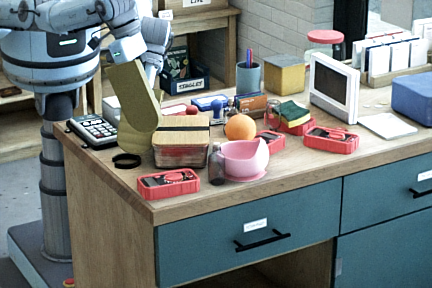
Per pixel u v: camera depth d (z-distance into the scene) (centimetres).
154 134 225.4
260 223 220.4
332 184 228.2
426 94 245.3
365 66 279.5
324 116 255.5
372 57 274.6
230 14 476.6
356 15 425.2
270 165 225.5
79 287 265.2
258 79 266.8
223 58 508.9
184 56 506.9
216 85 504.1
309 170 222.6
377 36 288.9
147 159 229.2
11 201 407.2
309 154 231.5
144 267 216.9
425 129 246.4
